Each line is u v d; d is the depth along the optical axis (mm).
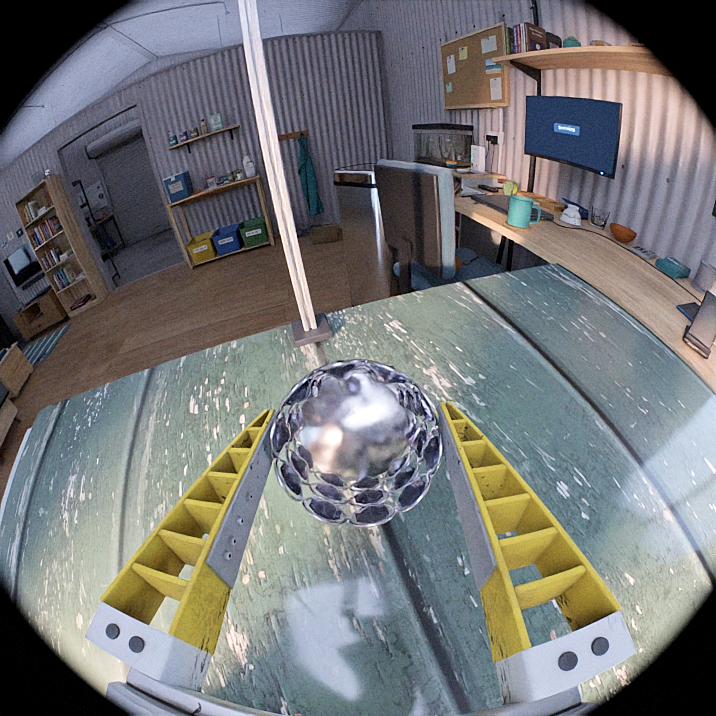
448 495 255
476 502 71
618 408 287
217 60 1706
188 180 2372
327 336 445
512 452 277
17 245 1908
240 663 143
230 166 2572
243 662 144
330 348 432
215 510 73
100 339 2062
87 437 334
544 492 237
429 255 868
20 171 1391
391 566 212
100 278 2748
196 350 1723
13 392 1523
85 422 358
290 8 1965
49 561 174
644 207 695
